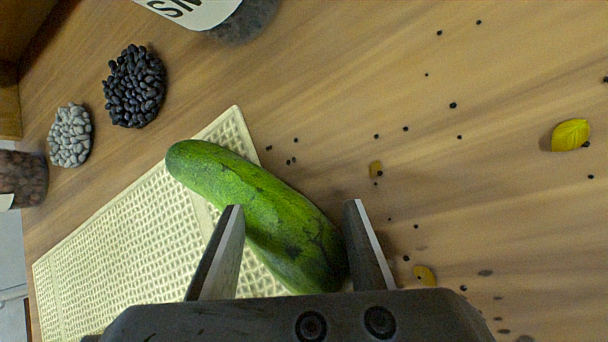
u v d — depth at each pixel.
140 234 0.257
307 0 0.178
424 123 0.141
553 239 0.115
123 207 0.272
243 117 0.202
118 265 0.274
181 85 0.238
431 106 0.140
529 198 0.120
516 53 0.123
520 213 0.121
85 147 0.305
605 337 0.107
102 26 0.310
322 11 0.172
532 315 0.118
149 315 0.065
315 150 0.172
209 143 0.181
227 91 0.211
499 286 0.124
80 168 0.327
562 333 0.113
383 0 0.153
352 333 0.061
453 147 0.134
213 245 0.102
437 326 0.062
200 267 0.091
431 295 0.069
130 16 0.282
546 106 0.118
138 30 0.274
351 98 0.161
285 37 0.186
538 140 0.119
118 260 0.274
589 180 0.110
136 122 0.247
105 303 0.285
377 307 0.066
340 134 0.164
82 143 0.307
